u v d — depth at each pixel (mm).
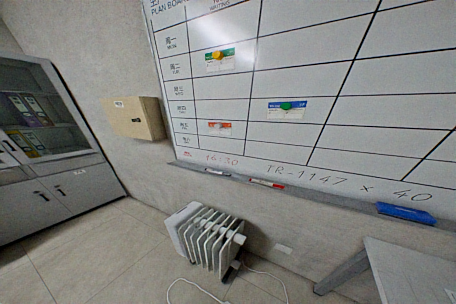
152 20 487
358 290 743
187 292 822
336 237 630
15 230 1064
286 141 492
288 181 573
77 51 780
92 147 1272
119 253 1040
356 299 789
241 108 505
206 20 416
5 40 997
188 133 691
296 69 380
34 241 1125
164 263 976
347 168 448
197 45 463
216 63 464
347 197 495
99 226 1277
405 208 411
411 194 407
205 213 831
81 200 1340
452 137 317
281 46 370
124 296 801
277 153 531
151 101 666
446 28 255
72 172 1216
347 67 335
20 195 1025
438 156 343
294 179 555
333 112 391
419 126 332
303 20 329
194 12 419
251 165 616
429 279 407
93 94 931
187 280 880
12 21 922
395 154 377
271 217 759
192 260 899
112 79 768
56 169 1138
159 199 1354
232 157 642
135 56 620
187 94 578
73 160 1203
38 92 944
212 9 396
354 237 588
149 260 994
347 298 805
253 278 896
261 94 451
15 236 1075
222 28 408
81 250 1058
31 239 1141
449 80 281
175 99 619
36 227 1152
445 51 267
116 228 1258
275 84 420
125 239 1153
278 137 498
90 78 855
